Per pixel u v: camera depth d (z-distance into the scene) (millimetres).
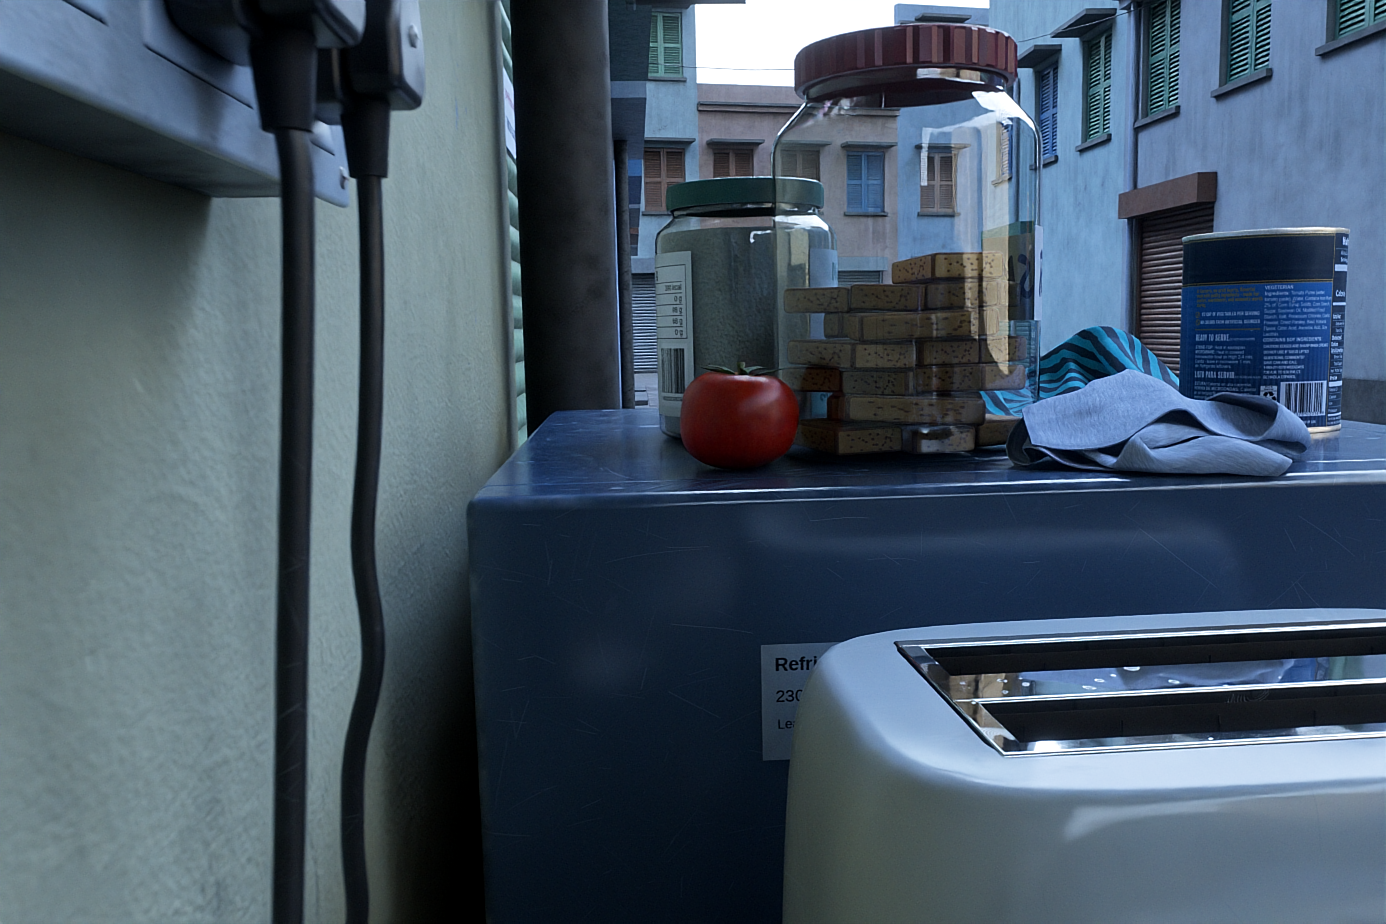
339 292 433
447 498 664
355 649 441
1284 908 259
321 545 398
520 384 2445
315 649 387
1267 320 634
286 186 205
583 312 975
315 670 387
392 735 501
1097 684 332
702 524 468
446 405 670
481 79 876
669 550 468
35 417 211
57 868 214
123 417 247
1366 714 331
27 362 209
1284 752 280
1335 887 260
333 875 401
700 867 486
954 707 318
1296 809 261
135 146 219
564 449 644
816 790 327
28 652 206
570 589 468
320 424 401
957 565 476
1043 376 873
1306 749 281
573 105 954
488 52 926
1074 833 259
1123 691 325
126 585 246
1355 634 389
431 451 617
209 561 294
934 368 548
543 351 980
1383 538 484
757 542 470
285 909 216
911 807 273
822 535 471
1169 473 489
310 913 373
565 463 576
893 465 538
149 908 253
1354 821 262
